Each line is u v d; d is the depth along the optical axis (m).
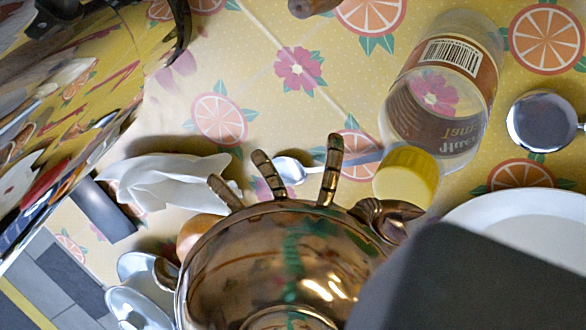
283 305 0.208
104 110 0.384
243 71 0.520
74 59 0.359
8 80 0.315
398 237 0.245
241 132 0.561
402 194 0.307
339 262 0.213
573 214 0.463
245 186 0.599
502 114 0.450
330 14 0.458
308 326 0.204
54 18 0.359
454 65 0.346
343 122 0.511
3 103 0.308
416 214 0.245
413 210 0.244
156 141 0.612
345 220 0.227
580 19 0.385
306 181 0.565
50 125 0.336
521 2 0.395
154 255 0.698
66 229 0.780
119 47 0.395
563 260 0.496
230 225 0.226
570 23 0.389
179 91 0.561
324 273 0.211
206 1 0.492
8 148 0.307
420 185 0.299
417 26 0.436
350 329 0.060
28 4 0.356
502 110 0.448
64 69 0.350
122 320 0.681
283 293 0.209
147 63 0.451
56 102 0.341
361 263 0.217
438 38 0.375
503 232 0.504
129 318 0.687
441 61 0.348
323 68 0.488
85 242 0.779
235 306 0.212
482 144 0.471
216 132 0.573
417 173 0.296
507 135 0.458
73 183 0.379
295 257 0.211
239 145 0.571
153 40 0.451
